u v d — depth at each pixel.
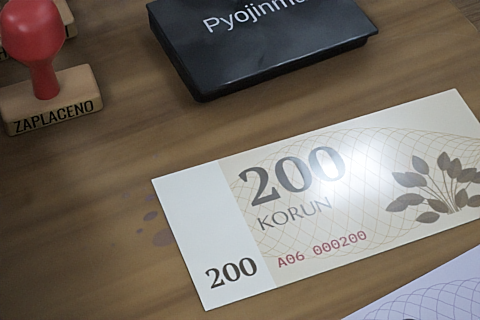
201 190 0.408
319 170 0.414
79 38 0.468
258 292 0.377
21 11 0.388
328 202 0.403
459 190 0.406
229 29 0.448
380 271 0.382
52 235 0.396
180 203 0.404
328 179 0.411
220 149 0.423
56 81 0.425
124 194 0.408
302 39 0.443
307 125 0.431
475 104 0.437
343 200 0.404
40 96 0.426
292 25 0.449
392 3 0.480
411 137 0.425
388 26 0.470
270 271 0.383
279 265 0.384
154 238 0.394
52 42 0.395
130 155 0.422
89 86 0.432
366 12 0.476
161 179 0.412
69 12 0.463
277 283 0.379
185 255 0.388
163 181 0.412
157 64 0.456
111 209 0.404
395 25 0.470
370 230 0.394
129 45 0.464
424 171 0.413
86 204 0.405
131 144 0.426
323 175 0.412
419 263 0.384
